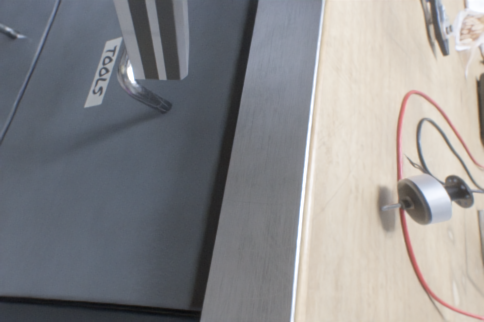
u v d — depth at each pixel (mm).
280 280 185
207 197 247
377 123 287
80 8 438
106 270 261
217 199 251
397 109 327
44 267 291
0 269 313
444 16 431
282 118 225
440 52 474
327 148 221
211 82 290
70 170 326
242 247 202
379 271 251
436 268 342
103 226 280
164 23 116
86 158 323
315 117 218
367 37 294
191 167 264
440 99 446
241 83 288
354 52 271
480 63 699
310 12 249
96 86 360
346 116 247
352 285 220
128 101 329
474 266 448
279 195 204
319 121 219
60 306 294
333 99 236
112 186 294
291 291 181
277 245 193
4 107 426
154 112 307
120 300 246
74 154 333
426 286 305
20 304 314
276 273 188
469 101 579
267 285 187
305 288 184
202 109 282
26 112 400
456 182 265
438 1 430
